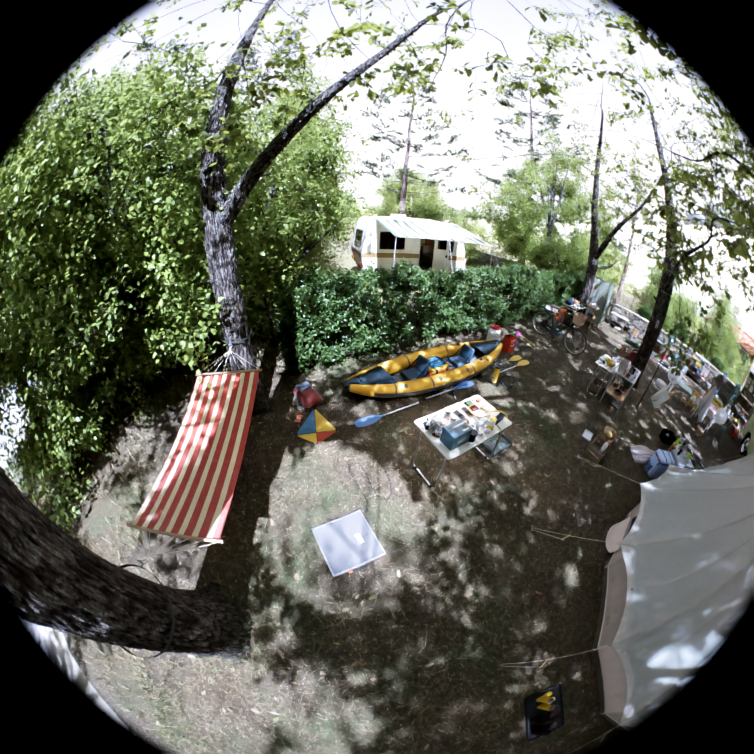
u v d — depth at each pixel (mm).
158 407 3545
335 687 1049
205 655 964
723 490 841
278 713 718
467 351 4950
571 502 2526
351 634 1499
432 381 4182
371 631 1534
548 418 3854
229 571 1812
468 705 845
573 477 2840
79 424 2031
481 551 2174
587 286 7446
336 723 725
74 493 1667
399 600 1791
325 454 3191
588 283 7377
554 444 3372
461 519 2497
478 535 2329
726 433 2882
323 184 5025
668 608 567
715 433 3011
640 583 1031
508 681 980
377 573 2013
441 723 715
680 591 587
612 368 4043
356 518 2470
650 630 544
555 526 2295
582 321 5309
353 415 3810
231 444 2145
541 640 1258
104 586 374
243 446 2147
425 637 1481
